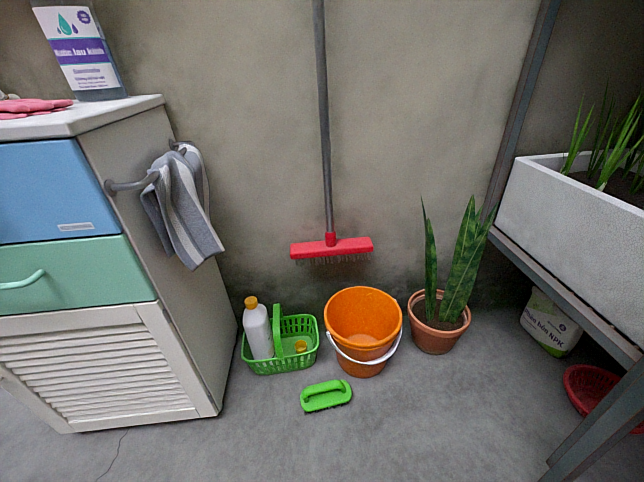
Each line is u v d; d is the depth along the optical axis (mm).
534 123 742
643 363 469
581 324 572
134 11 558
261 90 650
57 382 661
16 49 576
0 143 377
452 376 897
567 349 891
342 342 792
